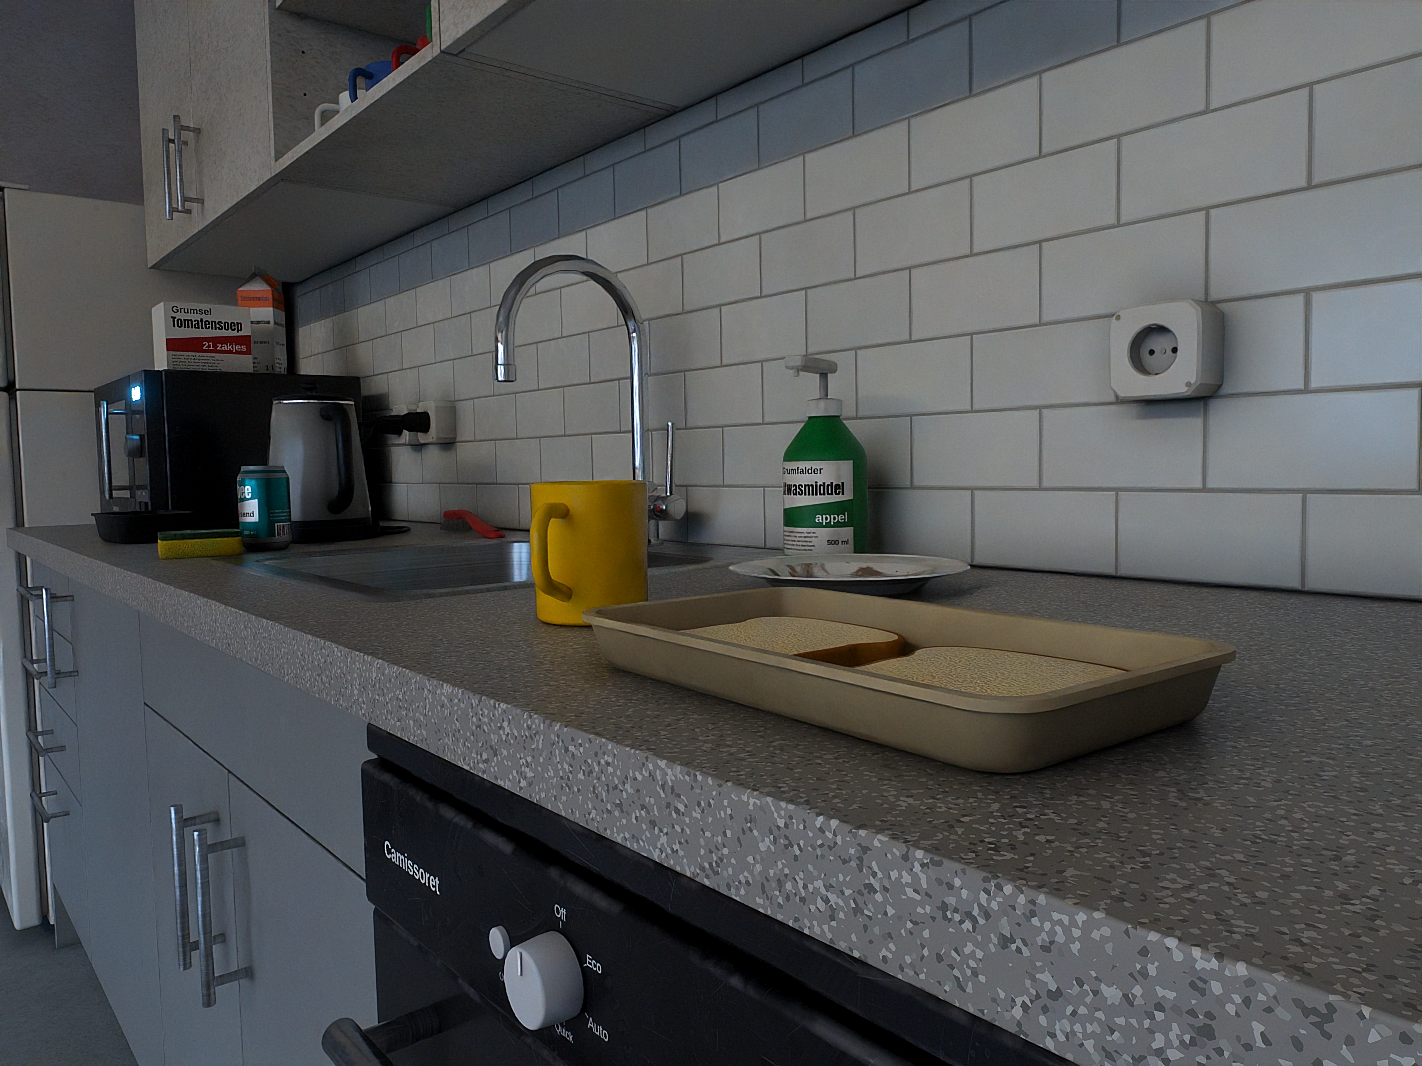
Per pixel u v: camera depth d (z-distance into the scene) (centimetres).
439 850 58.7
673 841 37.0
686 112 130.0
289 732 84.3
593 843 46.9
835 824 30.7
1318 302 75.2
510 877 52.1
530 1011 46.6
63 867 202.1
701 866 35.8
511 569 144.1
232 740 98.3
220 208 179.6
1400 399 71.5
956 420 100.7
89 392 223.5
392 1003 66.8
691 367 132.1
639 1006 43.7
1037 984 25.5
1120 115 86.0
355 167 153.1
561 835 49.1
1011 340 95.4
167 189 192.0
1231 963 21.8
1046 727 33.9
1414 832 28.8
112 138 281.7
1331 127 73.9
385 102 126.1
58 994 199.3
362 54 163.7
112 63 281.0
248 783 94.8
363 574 131.5
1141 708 37.5
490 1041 55.9
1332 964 21.5
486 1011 56.1
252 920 96.4
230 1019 105.1
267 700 88.6
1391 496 72.3
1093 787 33.3
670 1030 42.0
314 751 79.7
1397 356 71.5
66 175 275.1
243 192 168.8
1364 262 72.7
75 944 220.5
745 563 89.9
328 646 64.1
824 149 112.2
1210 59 80.1
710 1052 40.0
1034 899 25.4
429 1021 60.7
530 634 65.6
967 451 99.9
